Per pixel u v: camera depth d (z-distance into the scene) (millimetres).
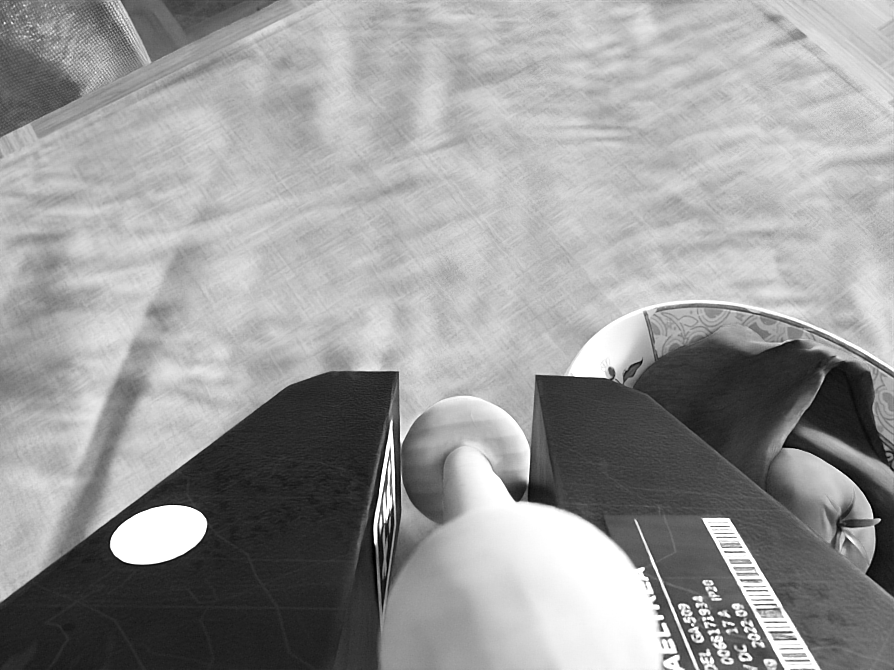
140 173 422
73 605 62
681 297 380
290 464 82
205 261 396
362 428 90
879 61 446
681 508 75
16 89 513
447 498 67
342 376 103
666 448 86
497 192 410
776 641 58
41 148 432
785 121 427
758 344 313
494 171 416
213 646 58
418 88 443
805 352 308
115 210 412
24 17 484
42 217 411
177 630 59
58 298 389
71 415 361
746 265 387
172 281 392
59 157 429
